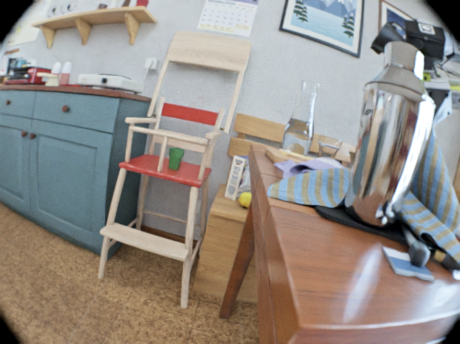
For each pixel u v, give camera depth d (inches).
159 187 54.39
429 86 8.33
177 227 56.49
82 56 47.48
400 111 5.83
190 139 34.50
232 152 49.50
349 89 46.35
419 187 8.27
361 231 7.13
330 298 3.44
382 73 6.53
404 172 6.23
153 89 49.13
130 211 51.85
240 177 42.49
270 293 4.87
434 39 6.90
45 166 38.15
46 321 22.40
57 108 35.16
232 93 48.53
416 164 6.22
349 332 2.76
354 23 41.60
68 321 24.79
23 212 43.64
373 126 6.69
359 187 7.29
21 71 40.76
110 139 36.03
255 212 11.00
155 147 52.23
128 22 40.17
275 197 8.64
